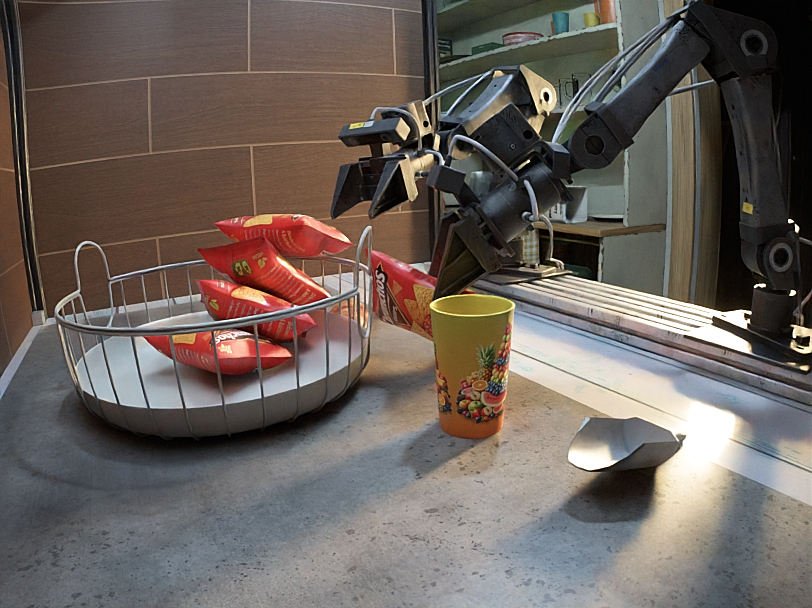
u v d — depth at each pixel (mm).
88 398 492
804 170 2782
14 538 318
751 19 476
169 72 1031
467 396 486
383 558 336
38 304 967
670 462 424
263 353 653
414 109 859
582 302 846
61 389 616
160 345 641
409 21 1291
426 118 880
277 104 1175
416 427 528
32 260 938
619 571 301
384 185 779
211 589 297
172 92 1047
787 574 263
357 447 491
